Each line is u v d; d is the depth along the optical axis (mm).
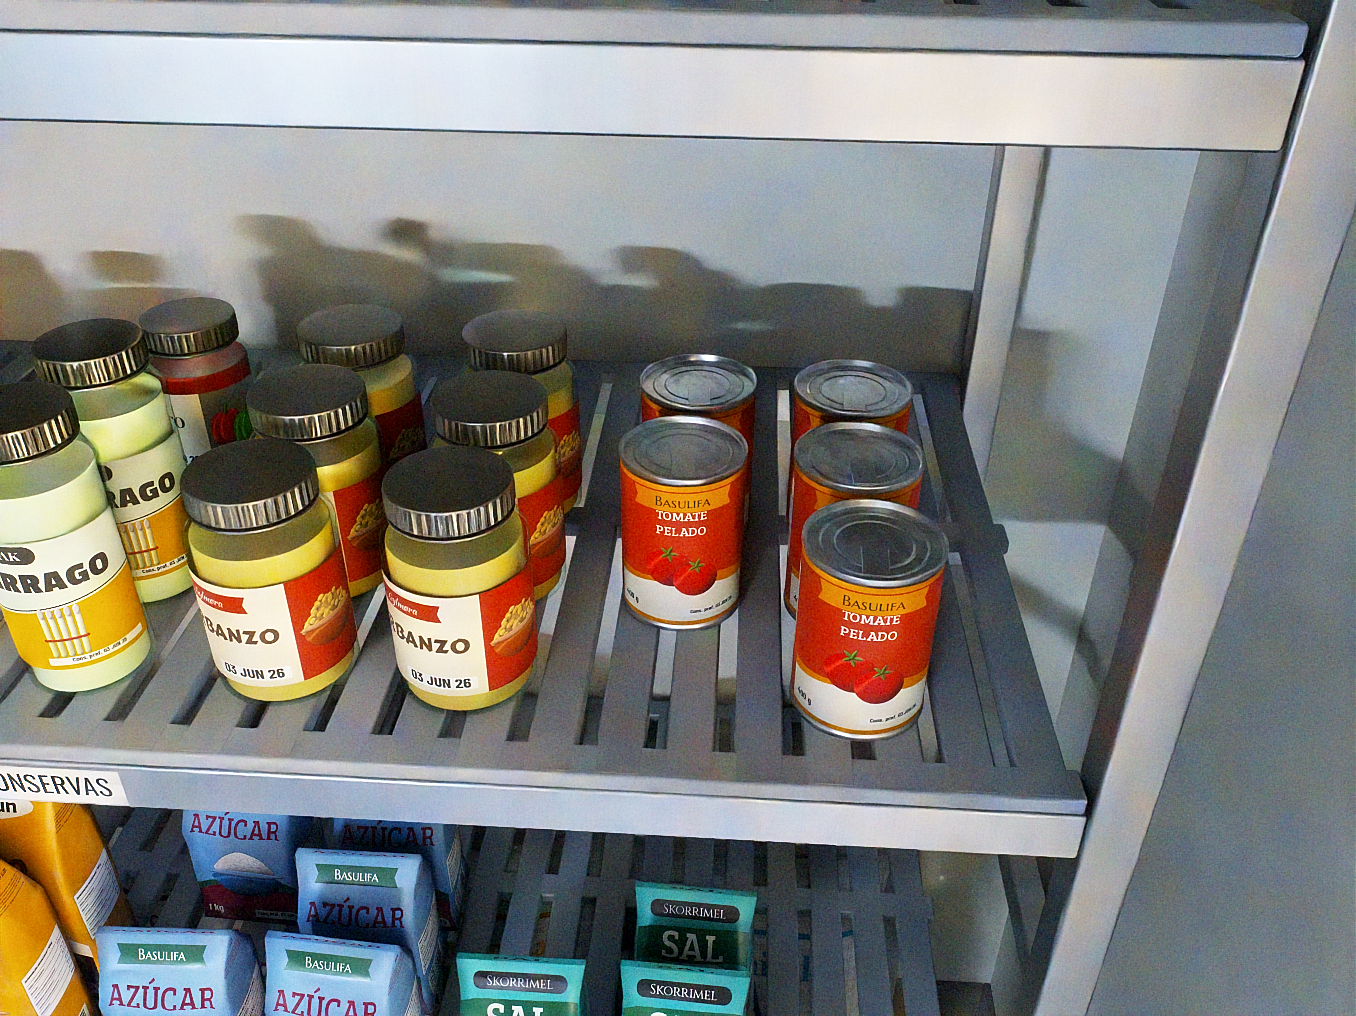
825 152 937
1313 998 692
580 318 1030
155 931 827
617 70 420
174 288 1038
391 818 645
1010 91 415
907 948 994
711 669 689
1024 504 1106
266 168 973
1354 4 391
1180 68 407
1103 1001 1064
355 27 418
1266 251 439
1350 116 411
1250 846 782
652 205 970
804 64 415
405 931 886
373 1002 817
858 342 1025
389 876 883
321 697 671
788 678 1242
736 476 675
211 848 965
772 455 896
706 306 1016
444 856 959
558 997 810
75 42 426
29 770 642
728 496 676
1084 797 608
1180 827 902
